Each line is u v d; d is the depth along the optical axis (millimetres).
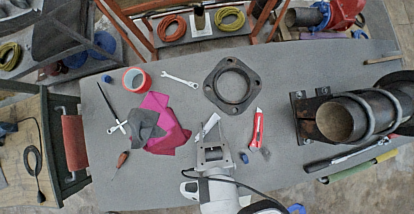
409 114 232
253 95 443
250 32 1273
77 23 737
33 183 431
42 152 437
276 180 450
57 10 730
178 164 454
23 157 430
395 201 1261
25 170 434
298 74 465
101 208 448
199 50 1346
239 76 465
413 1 1379
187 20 1280
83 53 1148
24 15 411
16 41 836
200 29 1250
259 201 220
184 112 461
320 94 454
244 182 451
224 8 1233
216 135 458
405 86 250
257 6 1206
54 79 1203
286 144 455
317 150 454
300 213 1271
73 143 526
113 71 468
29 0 448
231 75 465
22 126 442
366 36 1146
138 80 466
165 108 454
